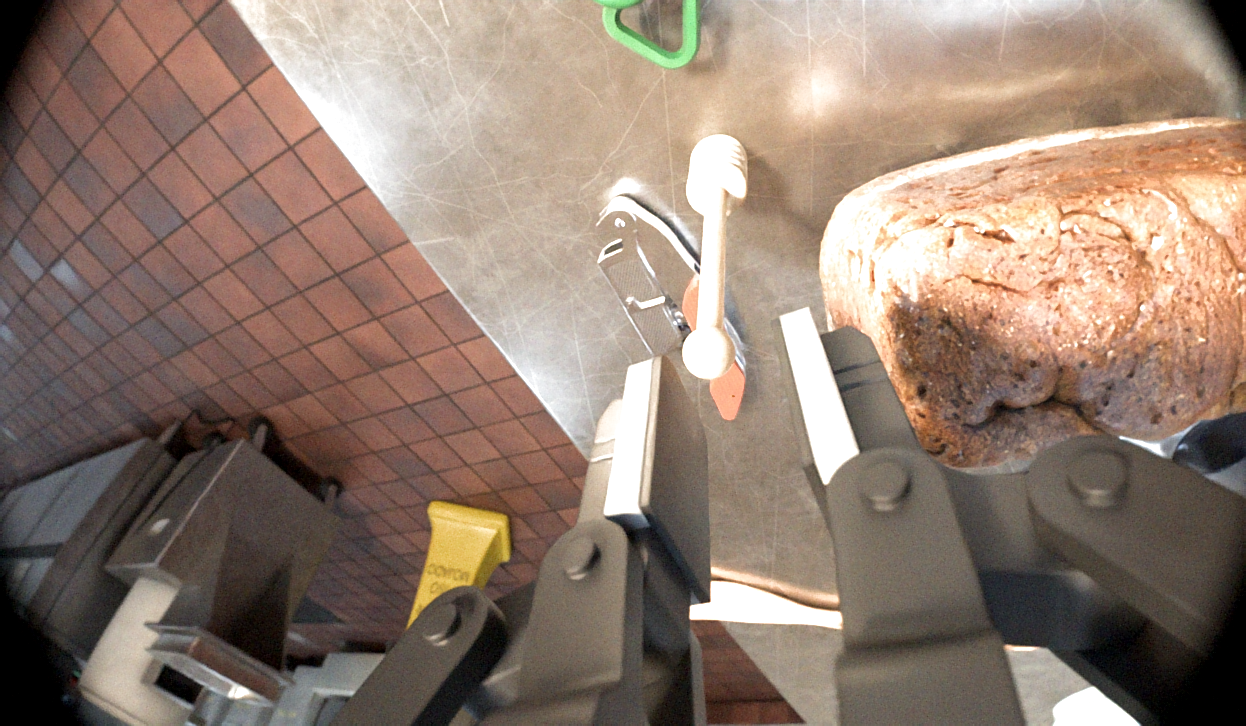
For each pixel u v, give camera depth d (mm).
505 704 68
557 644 60
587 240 244
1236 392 122
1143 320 119
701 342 131
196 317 1703
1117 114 177
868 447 70
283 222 1410
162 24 1101
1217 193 109
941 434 137
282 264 1503
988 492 57
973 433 135
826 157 206
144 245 1537
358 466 2106
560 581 67
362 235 1405
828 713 585
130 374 1983
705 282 152
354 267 1477
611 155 218
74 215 1502
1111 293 119
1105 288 118
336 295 1547
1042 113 182
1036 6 162
